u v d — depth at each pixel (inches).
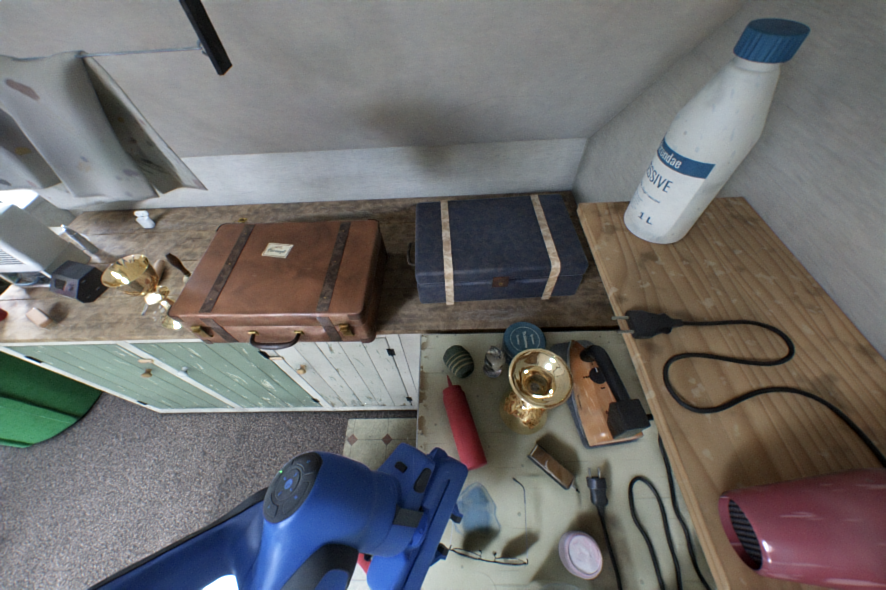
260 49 23.09
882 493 9.17
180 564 14.02
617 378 25.82
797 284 16.65
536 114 35.52
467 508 26.08
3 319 40.93
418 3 19.38
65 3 18.51
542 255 34.71
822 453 12.21
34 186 16.37
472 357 33.72
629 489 26.06
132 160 15.50
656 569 23.17
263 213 50.57
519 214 38.69
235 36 21.68
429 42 22.95
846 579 8.72
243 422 64.29
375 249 37.41
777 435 12.65
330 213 49.71
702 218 19.79
